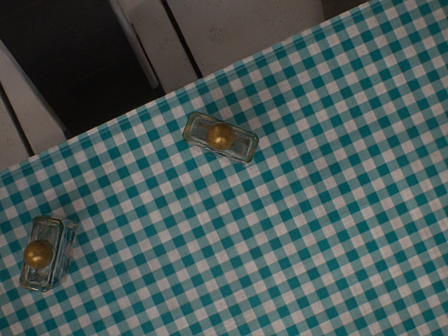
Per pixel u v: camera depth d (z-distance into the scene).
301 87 0.733
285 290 0.727
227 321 0.726
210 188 0.730
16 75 1.071
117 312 0.726
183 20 1.071
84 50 0.915
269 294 0.727
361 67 0.734
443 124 0.732
